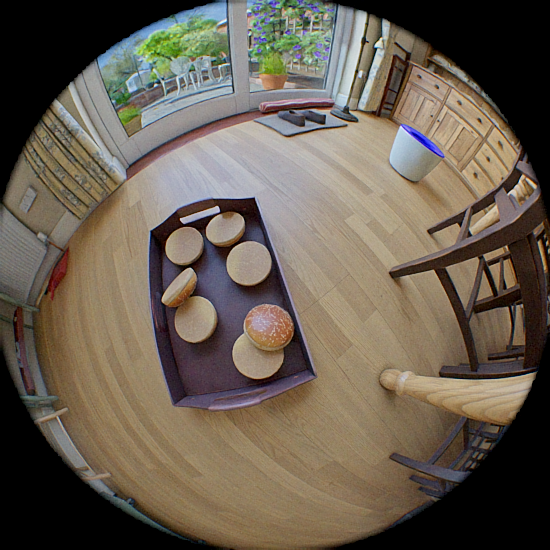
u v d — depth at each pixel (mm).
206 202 410
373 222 542
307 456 296
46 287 385
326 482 243
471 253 188
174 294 339
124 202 576
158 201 564
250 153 657
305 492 226
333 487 228
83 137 206
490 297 315
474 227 422
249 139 706
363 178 624
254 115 834
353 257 493
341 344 412
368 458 272
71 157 219
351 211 553
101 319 404
